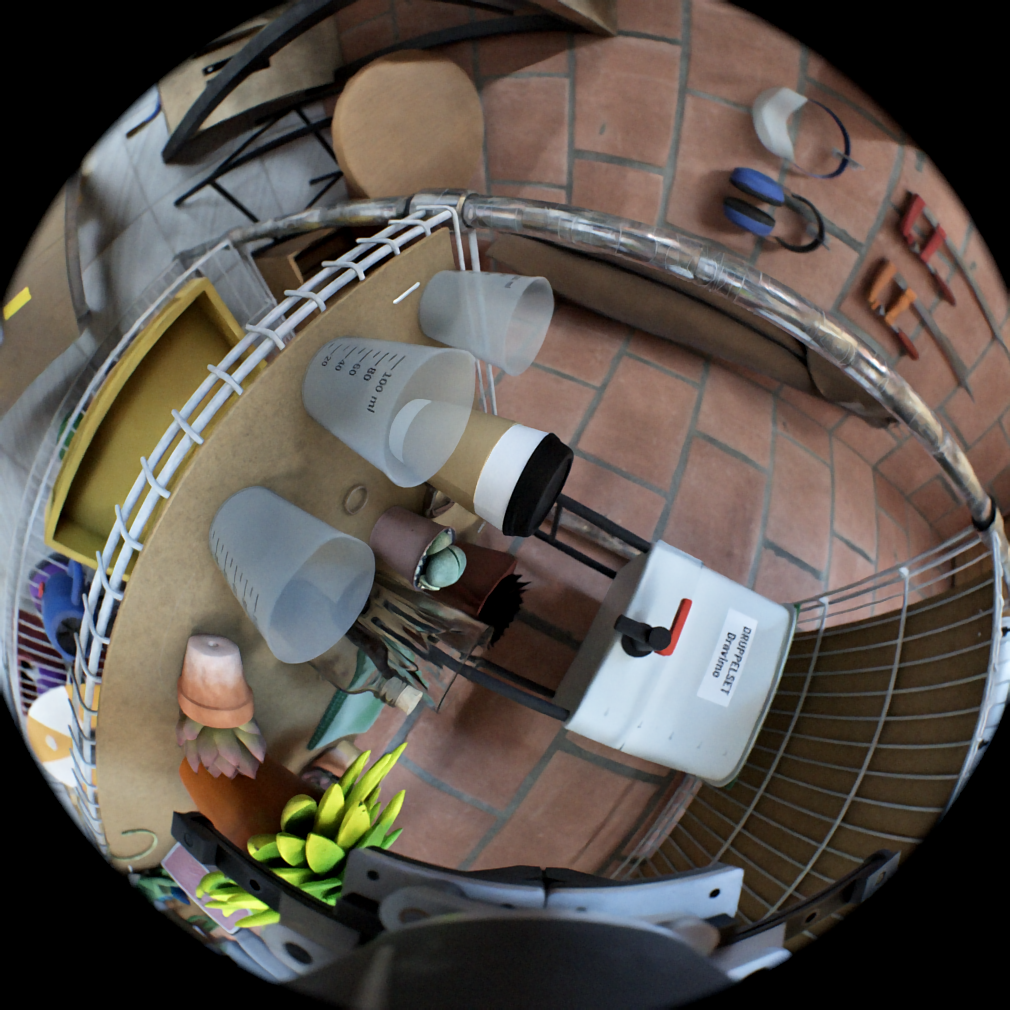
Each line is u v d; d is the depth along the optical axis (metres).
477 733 0.411
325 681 0.252
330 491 0.180
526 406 0.640
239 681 0.111
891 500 0.504
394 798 0.145
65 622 0.124
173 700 0.095
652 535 0.526
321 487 0.172
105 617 0.062
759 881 0.094
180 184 0.240
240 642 0.144
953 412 0.240
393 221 0.149
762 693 0.229
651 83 0.209
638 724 0.235
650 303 0.523
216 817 0.076
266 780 0.118
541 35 0.165
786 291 0.109
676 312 0.512
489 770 0.385
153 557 0.083
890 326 0.284
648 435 0.602
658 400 0.638
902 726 0.085
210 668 0.098
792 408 0.628
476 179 0.554
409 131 0.249
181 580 0.099
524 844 0.322
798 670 0.292
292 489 0.152
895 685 0.122
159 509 0.315
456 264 0.826
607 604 0.384
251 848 0.055
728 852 0.169
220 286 0.534
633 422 0.616
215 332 0.307
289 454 0.141
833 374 0.416
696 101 0.205
